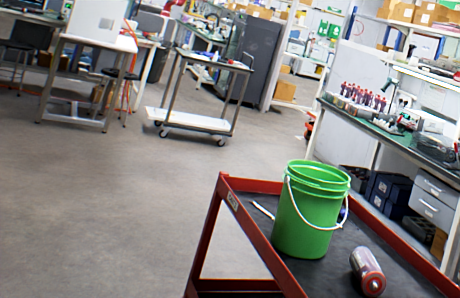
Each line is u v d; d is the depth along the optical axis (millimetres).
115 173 3811
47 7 10130
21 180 3271
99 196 3363
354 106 4114
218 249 3114
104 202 3298
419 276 1446
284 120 7469
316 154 5954
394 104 4721
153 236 3045
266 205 1647
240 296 1715
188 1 12188
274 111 7928
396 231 3666
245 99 7541
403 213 3940
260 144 5784
